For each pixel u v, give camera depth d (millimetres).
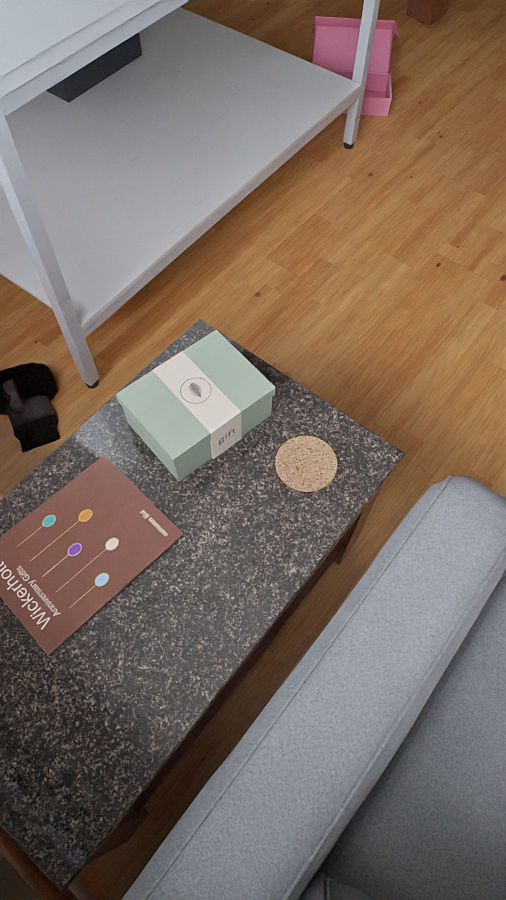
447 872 736
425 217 1907
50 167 1651
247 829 610
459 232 1877
